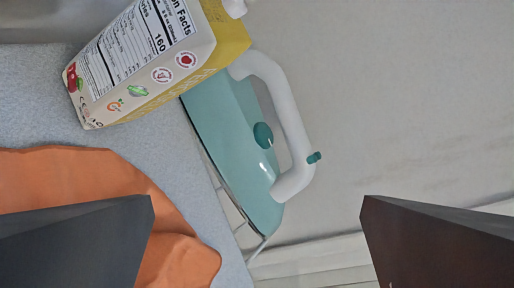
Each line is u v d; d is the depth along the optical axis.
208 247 0.423
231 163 0.511
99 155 0.365
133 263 0.102
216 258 0.427
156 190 0.383
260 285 0.736
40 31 0.405
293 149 0.485
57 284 0.062
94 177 0.354
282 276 0.693
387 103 0.534
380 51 0.523
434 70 0.494
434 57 0.490
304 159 0.482
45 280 0.058
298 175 0.489
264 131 0.517
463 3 0.458
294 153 0.485
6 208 0.271
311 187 0.628
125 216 0.096
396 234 0.092
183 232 0.412
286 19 0.582
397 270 0.091
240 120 0.497
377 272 0.106
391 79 0.524
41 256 0.057
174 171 0.442
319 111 0.589
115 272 0.089
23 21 0.370
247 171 0.510
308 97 0.593
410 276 0.083
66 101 0.356
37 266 0.056
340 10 0.537
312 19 0.561
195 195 0.457
